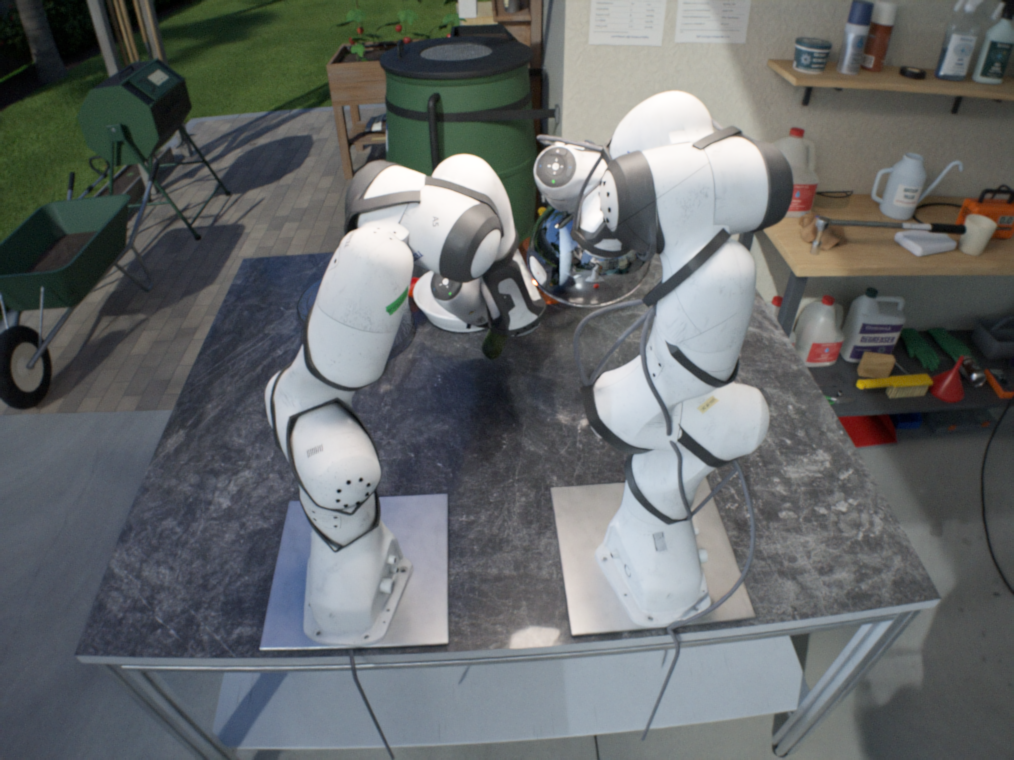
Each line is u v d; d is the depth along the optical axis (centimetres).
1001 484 225.2
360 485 81.2
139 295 338.3
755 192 67.1
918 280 237.1
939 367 232.5
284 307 174.6
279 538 117.1
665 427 86.2
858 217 197.6
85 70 774.2
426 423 139.5
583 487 124.0
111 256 303.8
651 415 83.9
